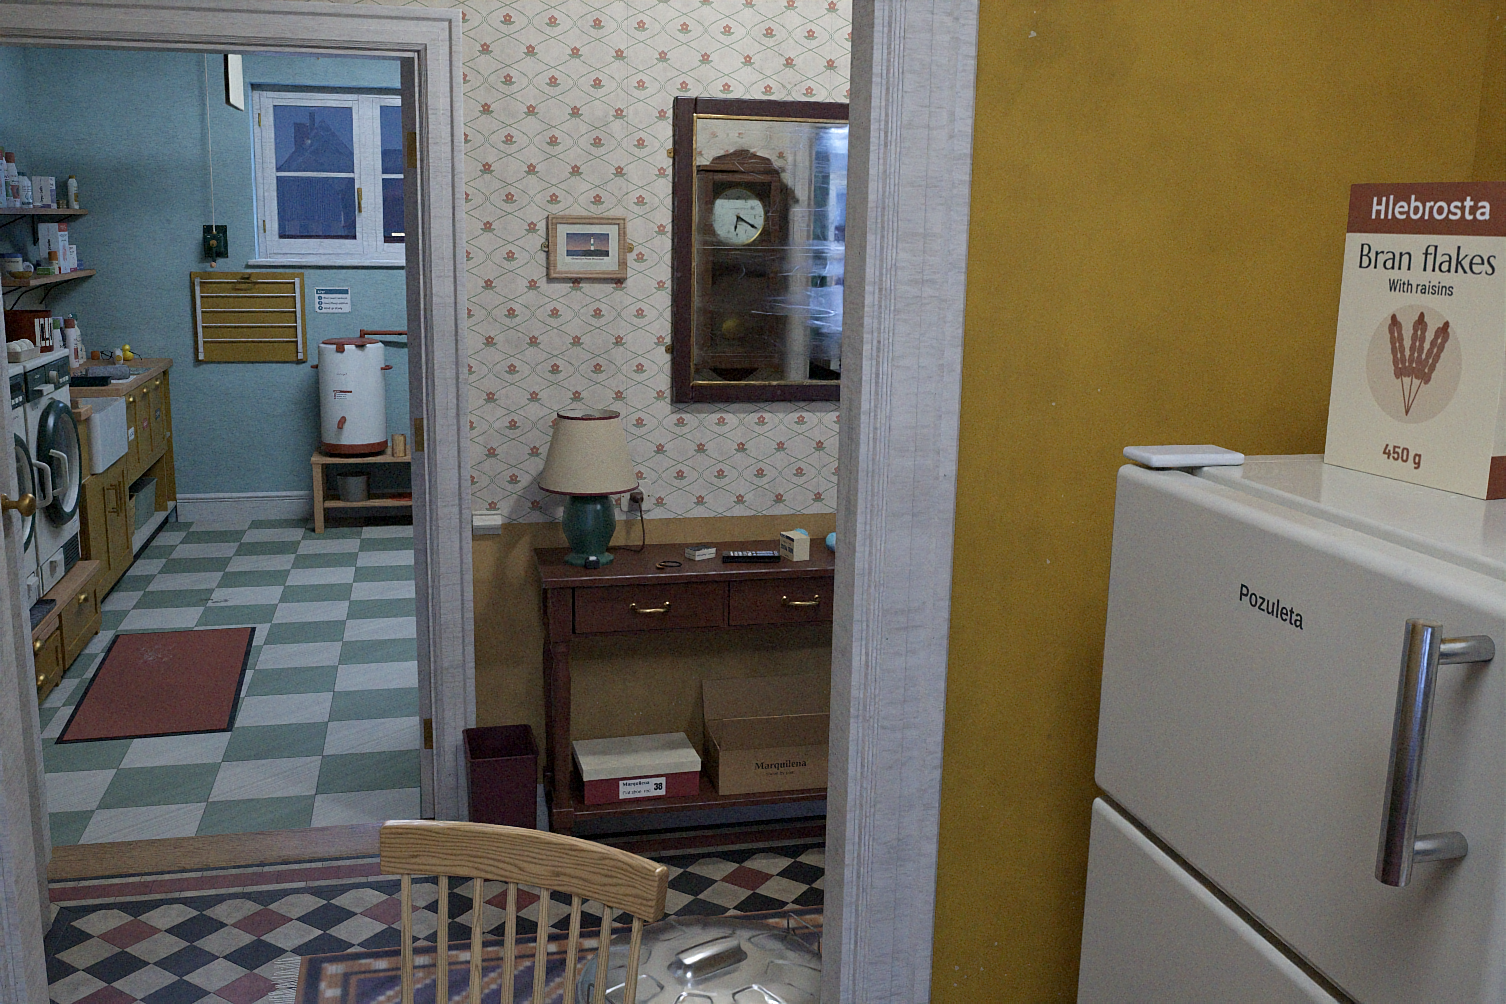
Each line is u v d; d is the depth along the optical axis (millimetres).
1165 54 1594
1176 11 1587
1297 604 1064
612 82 3404
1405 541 1035
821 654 3842
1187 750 1227
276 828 3758
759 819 3878
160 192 7111
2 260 6146
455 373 3437
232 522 7459
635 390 3570
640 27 3393
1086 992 1431
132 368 6720
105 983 2977
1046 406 1646
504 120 3362
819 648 3837
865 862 1694
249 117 7141
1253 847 1130
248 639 5413
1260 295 1685
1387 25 1654
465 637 3567
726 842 3735
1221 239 1657
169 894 3377
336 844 3665
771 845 3722
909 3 1489
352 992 2961
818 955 2235
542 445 3542
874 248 1558
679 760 3526
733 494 3688
